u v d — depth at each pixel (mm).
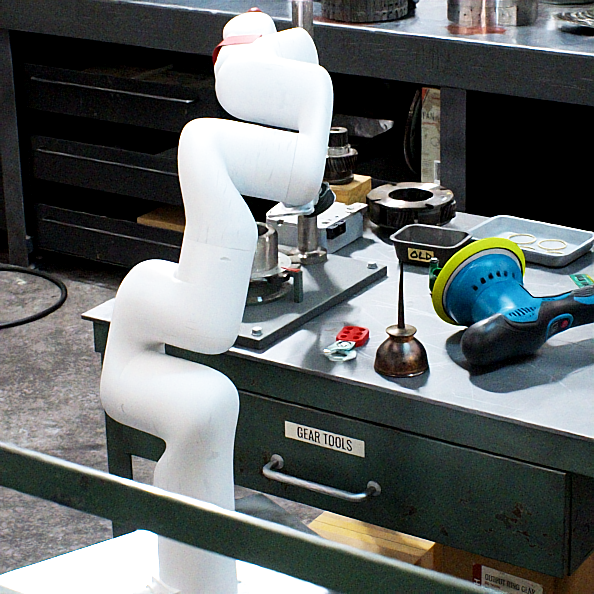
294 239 2754
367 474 2328
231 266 1952
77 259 5418
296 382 2350
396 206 2801
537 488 2182
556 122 4953
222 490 2000
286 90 2063
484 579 2784
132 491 869
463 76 4275
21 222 5278
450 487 2257
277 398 2385
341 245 2774
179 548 2008
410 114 4379
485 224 2811
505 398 2214
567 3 4628
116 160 5035
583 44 4169
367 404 2293
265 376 2377
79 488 890
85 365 4610
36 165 5218
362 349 2377
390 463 2301
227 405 1963
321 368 2317
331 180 2911
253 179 2000
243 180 2002
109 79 4960
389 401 2272
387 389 2253
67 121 5357
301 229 2661
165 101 4870
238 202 1957
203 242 1949
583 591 2805
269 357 2356
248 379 2396
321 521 3051
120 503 876
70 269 5331
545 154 4923
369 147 4698
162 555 2031
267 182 2002
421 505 2292
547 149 4929
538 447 2164
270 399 2385
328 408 2332
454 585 773
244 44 2338
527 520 2205
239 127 2011
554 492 2170
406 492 2300
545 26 4374
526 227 2822
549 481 2169
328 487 2321
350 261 2673
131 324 2006
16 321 4885
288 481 2351
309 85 2066
